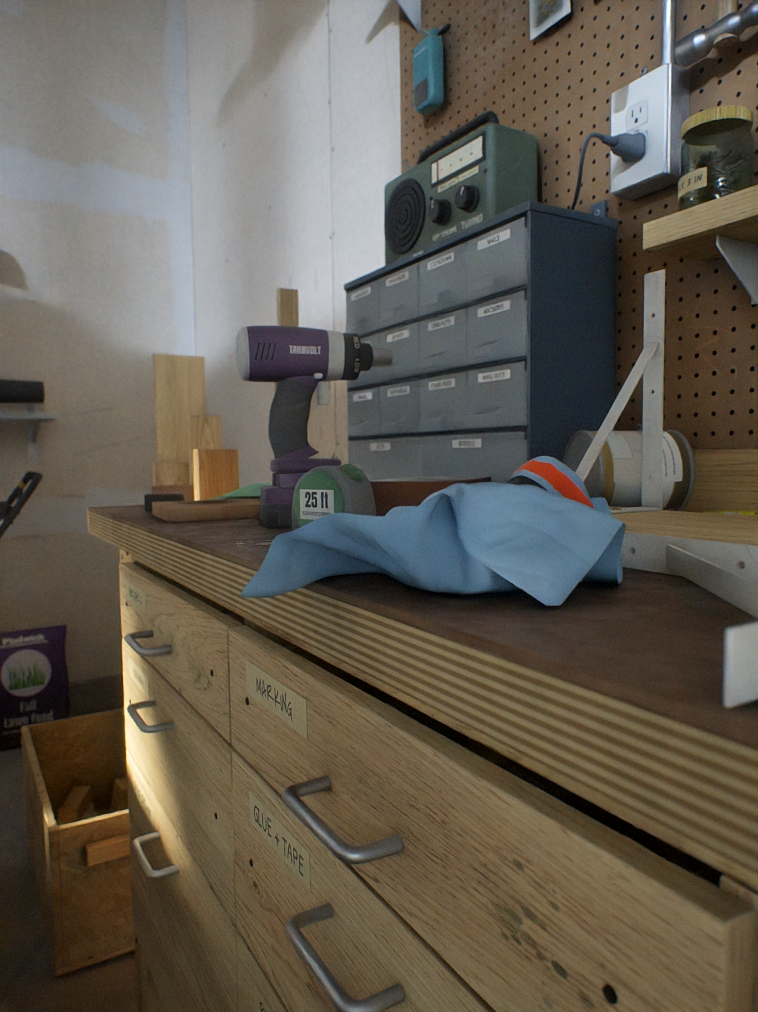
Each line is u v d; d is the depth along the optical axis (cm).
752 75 85.8
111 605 281.7
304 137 197.3
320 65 187.3
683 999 26.7
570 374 100.6
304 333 82.5
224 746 72.7
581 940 31.0
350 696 49.4
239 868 70.4
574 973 31.5
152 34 278.2
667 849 44.5
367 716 46.6
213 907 78.7
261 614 55.0
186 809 86.5
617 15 102.2
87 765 193.7
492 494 39.4
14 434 261.5
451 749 40.3
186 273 289.6
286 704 58.1
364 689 75.0
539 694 28.9
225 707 71.8
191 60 279.4
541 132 116.0
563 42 111.1
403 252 126.8
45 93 260.7
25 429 263.2
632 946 28.6
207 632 75.9
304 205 199.3
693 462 88.0
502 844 35.4
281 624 51.7
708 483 93.7
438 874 40.3
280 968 62.1
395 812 44.1
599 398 103.8
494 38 124.6
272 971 63.8
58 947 134.9
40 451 266.1
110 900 139.3
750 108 86.2
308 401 84.4
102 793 196.1
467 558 40.0
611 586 43.6
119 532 100.9
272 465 84.0
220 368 266.6
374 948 47.2
